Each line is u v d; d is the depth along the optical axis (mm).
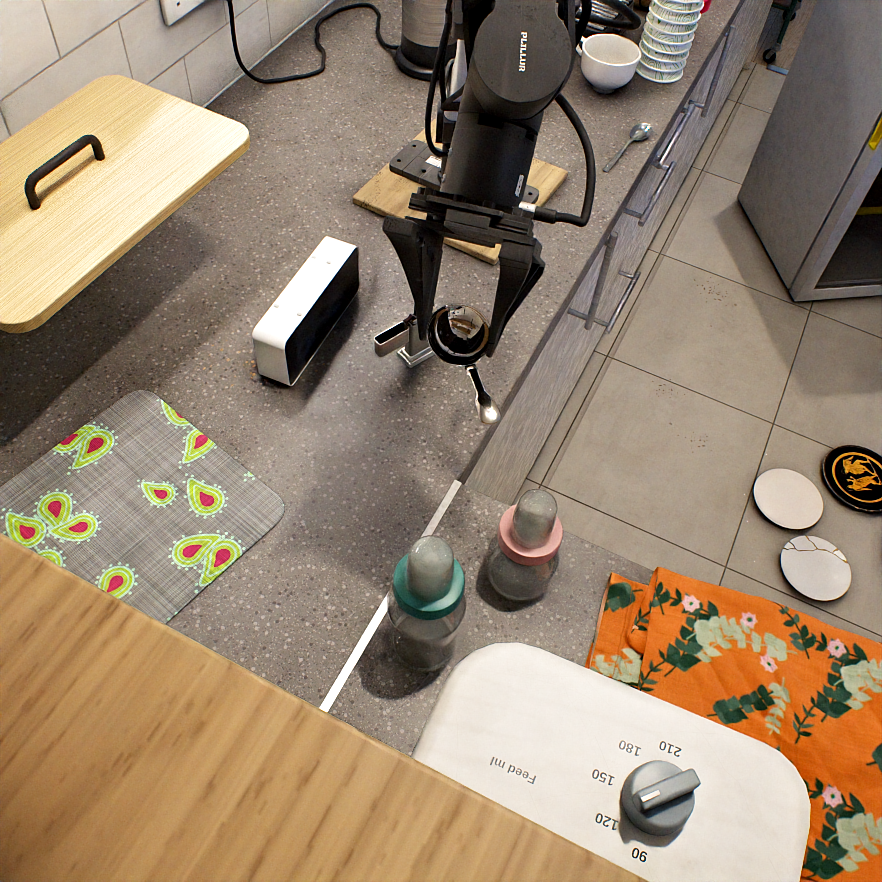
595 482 1972
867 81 1924
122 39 1018
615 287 1883
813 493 1973
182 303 993
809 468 2031
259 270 1032
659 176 1797
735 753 428
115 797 164
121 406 901
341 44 1333
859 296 2365
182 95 1165
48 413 892
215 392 921
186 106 913
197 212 1086
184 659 181
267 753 171
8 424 881
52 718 172
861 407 2152
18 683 176
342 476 869
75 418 891
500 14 475
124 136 877
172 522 825
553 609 798
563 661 454
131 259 1031
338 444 892
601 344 2221
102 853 158
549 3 475
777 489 1981
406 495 861
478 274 1050
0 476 845
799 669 765
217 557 806
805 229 2244
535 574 818
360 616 783
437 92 1271
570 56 481
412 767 171
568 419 2072
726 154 2736
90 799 163
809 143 2181
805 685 756
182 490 846
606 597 805
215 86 1223
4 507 822
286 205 1103
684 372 2183
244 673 180
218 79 1223
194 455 871
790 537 1917
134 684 177
